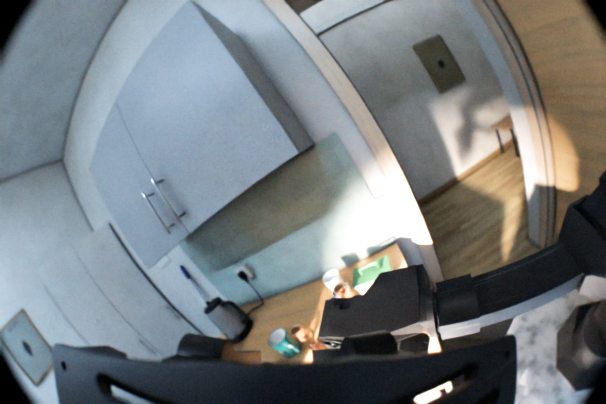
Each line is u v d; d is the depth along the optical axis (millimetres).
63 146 957
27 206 563
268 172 468
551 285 62
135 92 428
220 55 378
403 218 796
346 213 815
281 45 619
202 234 964
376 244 847
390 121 2186
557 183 522
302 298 875
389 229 814
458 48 1652
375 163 736
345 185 775
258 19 581
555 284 59
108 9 440
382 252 830
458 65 1747
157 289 1290
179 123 451
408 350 185
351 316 167
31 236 556
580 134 272
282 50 626
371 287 177
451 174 2273
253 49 633
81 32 399
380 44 1856
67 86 608
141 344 885
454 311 112
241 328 820
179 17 336
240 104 418
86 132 875
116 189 574
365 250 864
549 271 70
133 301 1028
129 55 657
